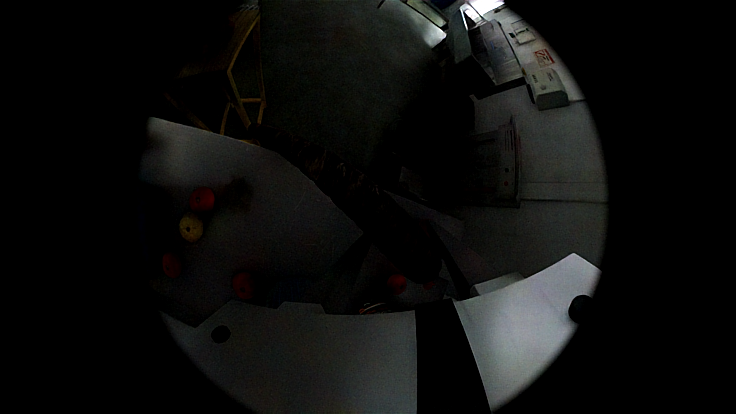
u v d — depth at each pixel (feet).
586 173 1.330
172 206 0.757
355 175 0.382
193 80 0.728
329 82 3.987
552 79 1.488
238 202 1.062
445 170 4.659
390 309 1.420
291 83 3.525
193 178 0.858
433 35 6.066
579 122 1.347
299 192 1.281
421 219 1.851
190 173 0.840
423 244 0.409
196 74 0.682
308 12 3.267
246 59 2.789
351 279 0.303
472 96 4.307
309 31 3.462
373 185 0.394
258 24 0.991
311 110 3.852
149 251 0.513
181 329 0.525
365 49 4.391
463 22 2.912
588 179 1.290
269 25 2.801
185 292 0.774
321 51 3.756
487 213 3.357
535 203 2.357
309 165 0.370
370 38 4.441
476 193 3.579
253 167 1.104
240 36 0.802
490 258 2.991
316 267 1.359
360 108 4.453
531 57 2.131
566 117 1.641
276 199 1.201
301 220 1.297
